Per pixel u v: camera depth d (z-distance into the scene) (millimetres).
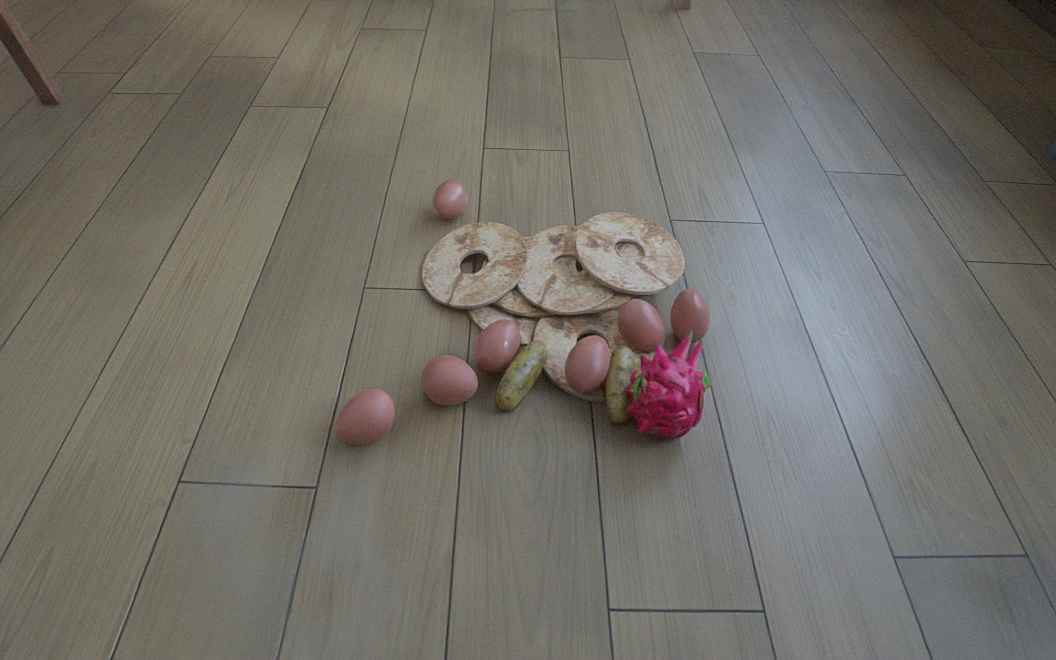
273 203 1133
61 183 1162
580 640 654
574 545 723
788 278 1035
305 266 1024
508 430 825
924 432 836
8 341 901
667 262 974
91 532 714
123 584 676
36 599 660
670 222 1125
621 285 927
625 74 1499
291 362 891
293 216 1109
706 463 799
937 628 664
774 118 1383
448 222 1108
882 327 965
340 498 754
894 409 861
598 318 946
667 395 763
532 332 931
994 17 1855
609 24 1692
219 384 861
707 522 745
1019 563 713
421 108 1368
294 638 647
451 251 1032
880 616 673
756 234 1109
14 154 1224
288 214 1113
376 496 757
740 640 656
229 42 1569
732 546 725
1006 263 1077
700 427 835
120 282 989
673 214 1141
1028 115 1445
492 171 1215
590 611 674
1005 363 921
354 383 869
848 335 952
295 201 1138
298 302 970
